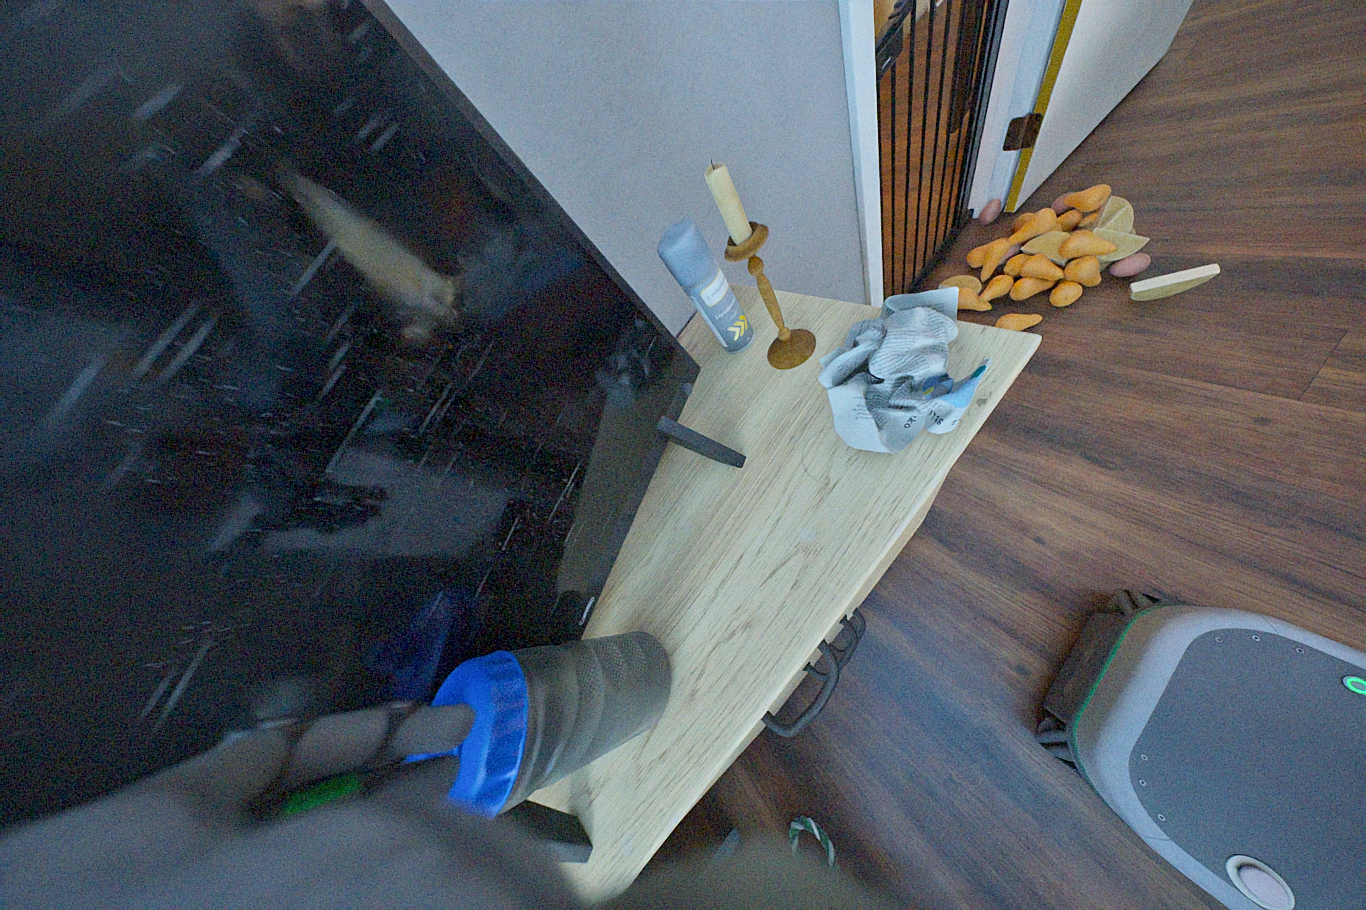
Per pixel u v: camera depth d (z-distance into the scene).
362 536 0.144
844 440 0.264
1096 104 0.940
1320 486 0.552
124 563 0.098
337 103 0.112
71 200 0.081
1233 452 0.621
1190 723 0.409
